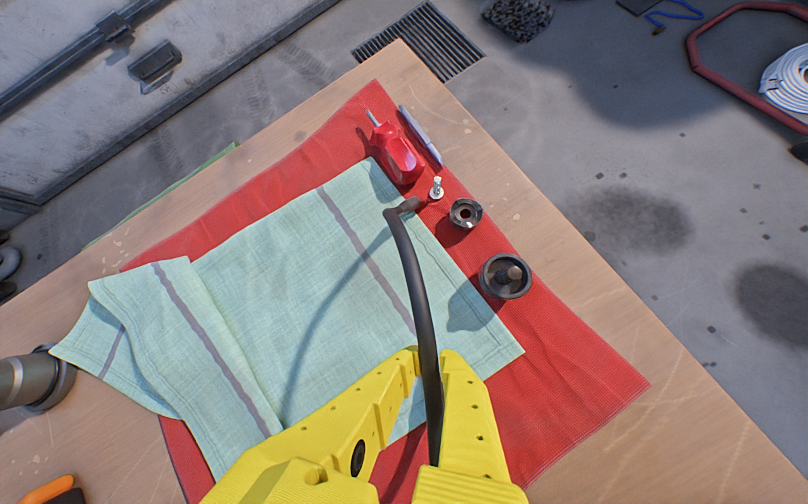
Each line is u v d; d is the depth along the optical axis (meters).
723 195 0.969
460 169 0.242
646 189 1.022
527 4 1.309
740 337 0.866
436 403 0.107
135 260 0.286
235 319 0.246
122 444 0.241
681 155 1.027
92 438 0.248
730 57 1.078
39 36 1.107
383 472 0.197
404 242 0.118
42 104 1.281
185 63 1.443
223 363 0.226
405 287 0.223
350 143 0.270
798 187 0.932
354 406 0.082
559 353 0.193
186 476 0.223
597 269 0.202
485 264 0.190
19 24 1.056
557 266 0.208
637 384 0.181
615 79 1.146
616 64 1.161
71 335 0.274
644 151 1.056
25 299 0.304
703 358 0.871
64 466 0.247
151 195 1.492
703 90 1.068
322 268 0.242
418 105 0.266
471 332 0.207
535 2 1.282
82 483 0.240
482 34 1.328
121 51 1.273
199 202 0.290
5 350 0.292
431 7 1.439
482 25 1.341
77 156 1.538
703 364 0.868
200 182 0.296
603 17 1.226
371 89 0.281
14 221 1.612
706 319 0.894
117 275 0.270
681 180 1.006
